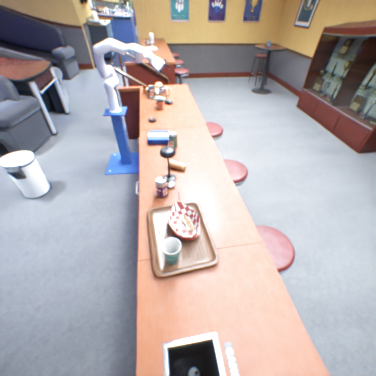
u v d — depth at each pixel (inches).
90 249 72.79
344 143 156.23
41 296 61.22
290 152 145.16
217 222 46.24
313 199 112.02
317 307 72.83
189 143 70.57
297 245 91.11
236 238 43.34
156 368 28.02
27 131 109.03
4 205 86.51
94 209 86.09
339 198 113.01
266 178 124.03
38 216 82.69
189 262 39.12
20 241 74.33
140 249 41.02
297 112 195.56
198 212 47.69
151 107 91.43
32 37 205.75
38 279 64.73
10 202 87.77
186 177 57.43
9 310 59.21
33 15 210.45
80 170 104.40
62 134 129.95
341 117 155.72
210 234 42.83
